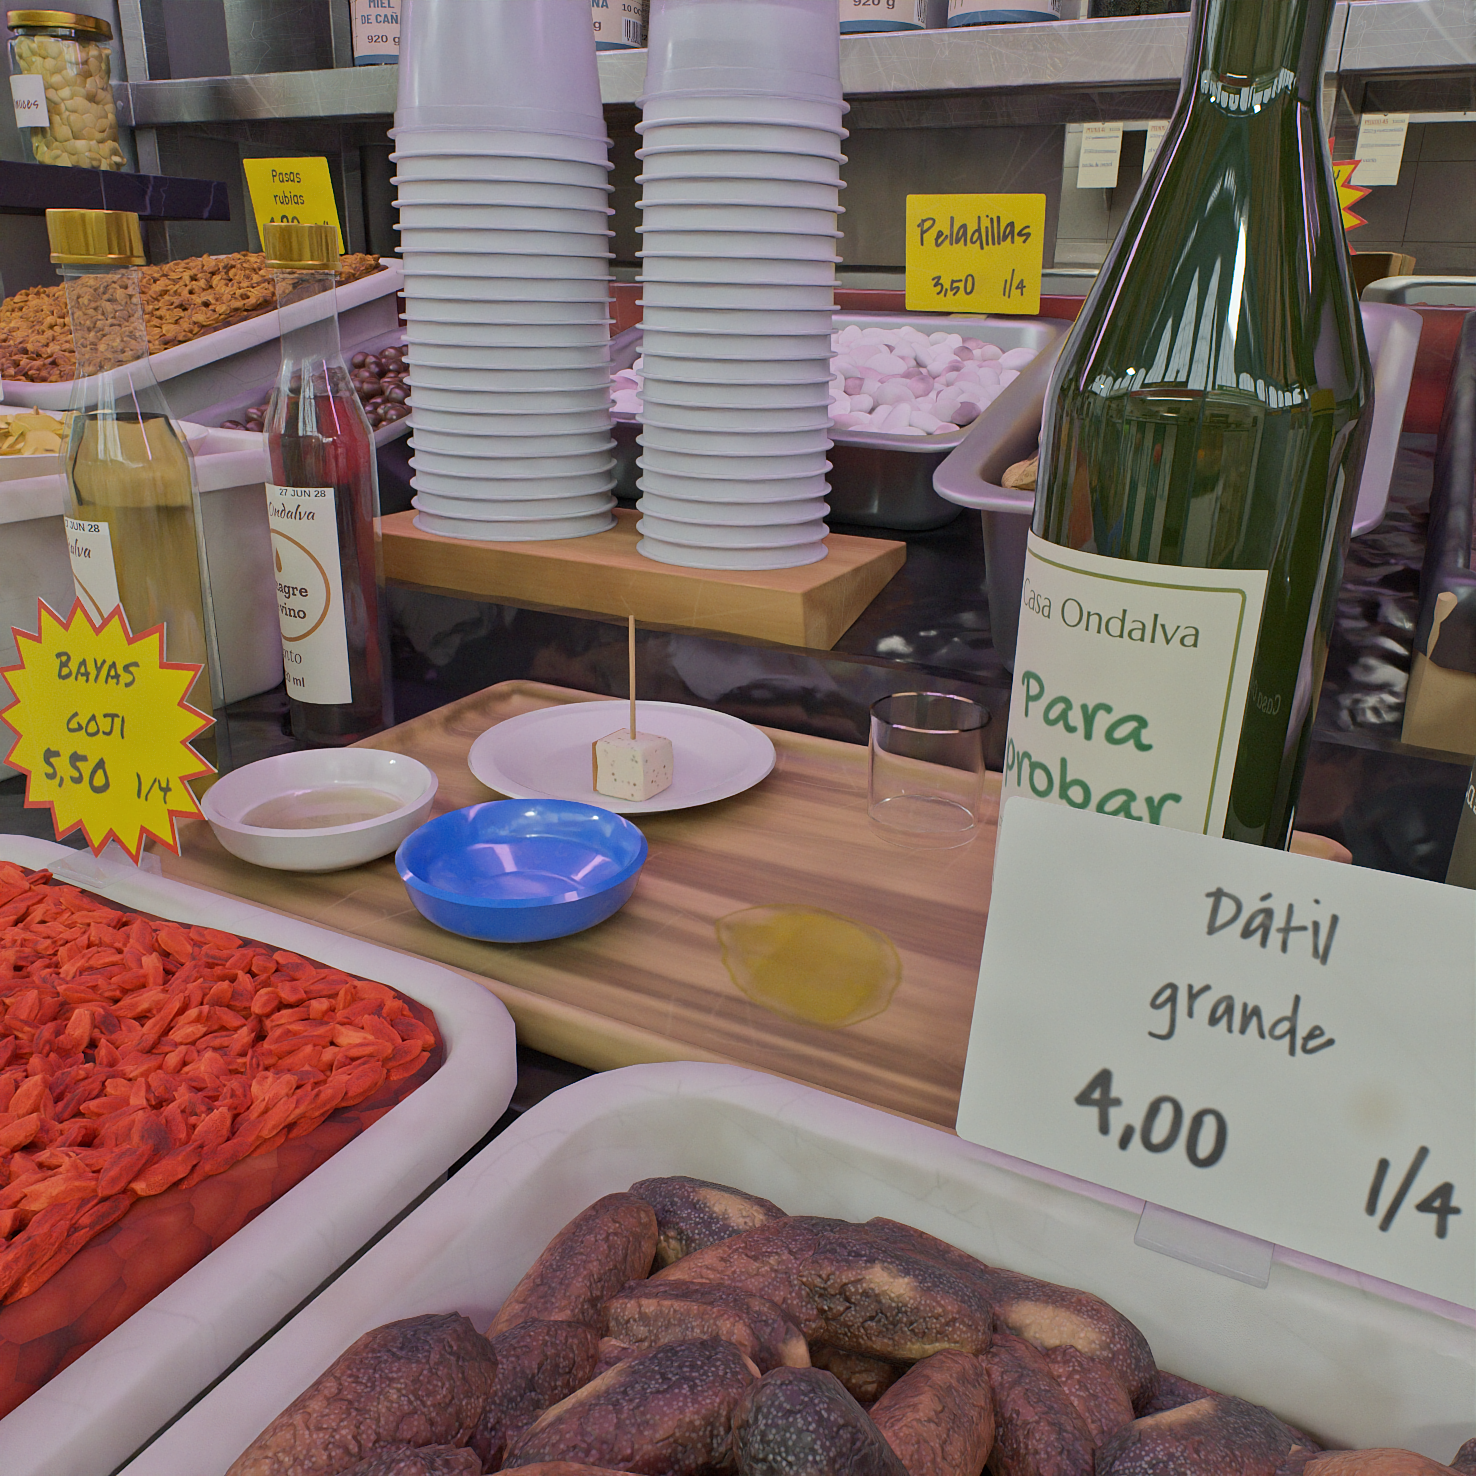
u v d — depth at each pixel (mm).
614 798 515
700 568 613
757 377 583
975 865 473
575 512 677
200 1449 207
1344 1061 242
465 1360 216
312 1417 197
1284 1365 250
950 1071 349
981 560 687
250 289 940
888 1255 250
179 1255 247
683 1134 305
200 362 856
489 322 625
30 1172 242
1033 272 831
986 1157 282
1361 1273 251
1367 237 2591
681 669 604
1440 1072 235
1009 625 556
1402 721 522
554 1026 356
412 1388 207
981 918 434
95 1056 313
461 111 599
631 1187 281
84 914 373
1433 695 464
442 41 594
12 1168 248
